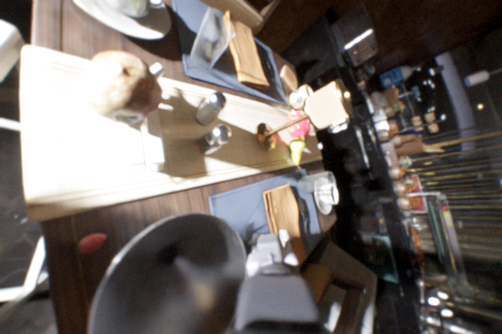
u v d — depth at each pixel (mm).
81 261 163
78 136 184
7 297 359
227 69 415
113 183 200
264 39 1098
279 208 411
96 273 169
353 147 1971
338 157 2133
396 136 1812
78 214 171
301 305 82
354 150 1966
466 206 1781
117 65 153
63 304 146
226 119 372
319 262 698
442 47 1602
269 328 74
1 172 498
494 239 1637
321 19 985
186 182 272
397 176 1659
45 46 177
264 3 840
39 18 177
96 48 217
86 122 193
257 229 359
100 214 185
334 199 621
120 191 204
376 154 1785
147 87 173
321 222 599
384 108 1819
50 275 145
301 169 571
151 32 271
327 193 581
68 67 188
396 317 1753
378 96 1835
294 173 528
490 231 1550
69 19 200
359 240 2008
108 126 210
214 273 190
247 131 415
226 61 420
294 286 94
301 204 509
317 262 700
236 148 374
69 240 161
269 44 1154
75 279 156
